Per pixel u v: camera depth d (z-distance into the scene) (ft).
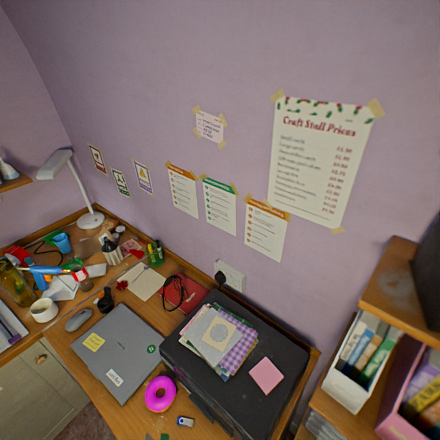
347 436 1.962
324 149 2.003
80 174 5.452
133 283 4.374
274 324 3.651
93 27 3.003
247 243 3.189
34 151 4.714
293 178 2.299
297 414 4.755
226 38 2.073
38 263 4.788
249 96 2.187
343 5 1.567
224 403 2.649
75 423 5.539
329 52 1.695
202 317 3.221
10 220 4.866
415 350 1.830
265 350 3.011
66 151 4.720
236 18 1.955
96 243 5.096
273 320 3.667
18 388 4.138
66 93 4.178
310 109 1.923
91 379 3.329
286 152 2.216
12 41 4.118
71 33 3.313
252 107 2.219
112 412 3.073
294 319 3.376
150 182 3.931
